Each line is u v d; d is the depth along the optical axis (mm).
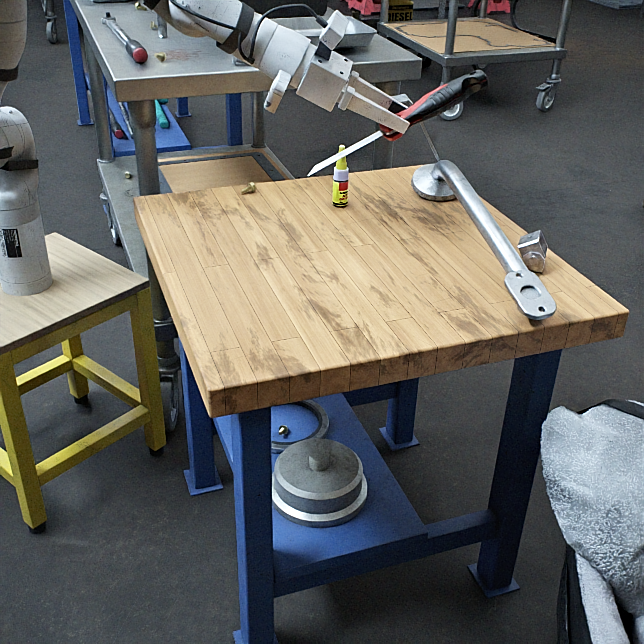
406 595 1448
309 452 1378
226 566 1495
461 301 1121
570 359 2110
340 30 1117
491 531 1383
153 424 1696
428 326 1063
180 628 1378
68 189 3008
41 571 1475
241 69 1471
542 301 1019
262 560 1204
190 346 1015
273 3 1760
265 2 1753
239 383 946
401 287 1152
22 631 1365
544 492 1682
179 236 1278
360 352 1006
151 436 1717
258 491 1128
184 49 1591
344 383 999
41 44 4944
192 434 1581
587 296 1141
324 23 1123
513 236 1305
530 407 1234
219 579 1469
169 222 1322
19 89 4109
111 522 1582
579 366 2083
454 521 1369
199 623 1387
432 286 1156
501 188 3112
